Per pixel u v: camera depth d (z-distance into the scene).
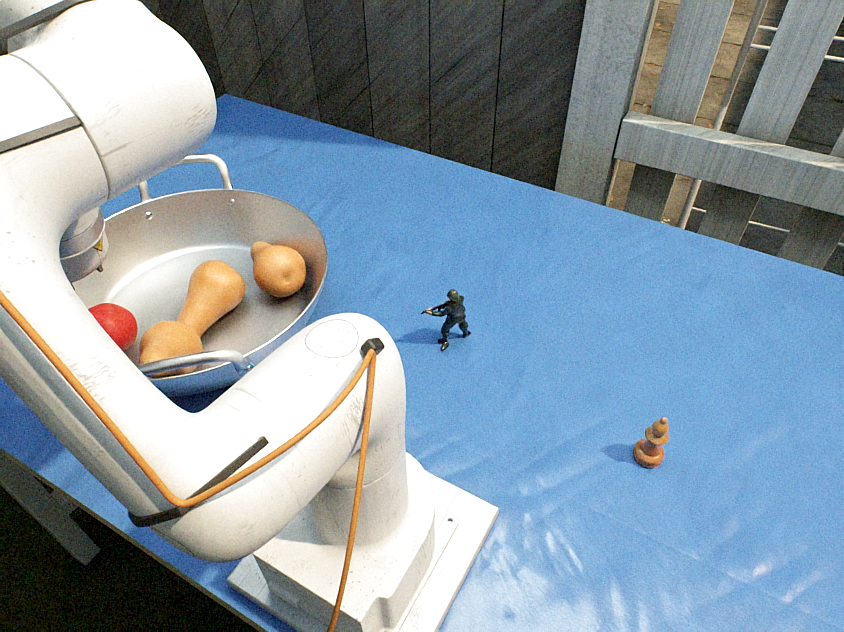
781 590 0.548
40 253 0.279
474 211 0.944
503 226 0.917
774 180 0.917
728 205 1.015
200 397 0.704
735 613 0.535
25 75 0.281
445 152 1.217
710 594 0.546
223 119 1.155
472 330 0.771
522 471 0.633
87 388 0.274
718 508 0.602
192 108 0.331
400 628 0.516
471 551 0.561
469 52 1.055
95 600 1.258
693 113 0.948
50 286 0.275
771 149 0.904
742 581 0.553
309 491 0.339
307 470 0.332
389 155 1.059
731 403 0.689
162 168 0.343
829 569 0.560
